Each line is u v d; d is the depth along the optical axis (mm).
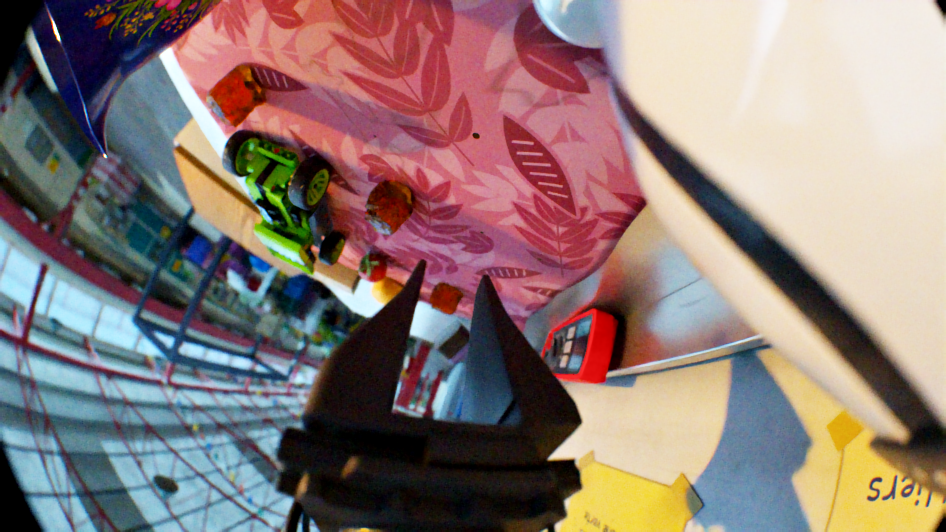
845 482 53
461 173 214
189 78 168
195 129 533
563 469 71
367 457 59
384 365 77
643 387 299
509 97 146
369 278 393
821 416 92
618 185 174
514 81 136
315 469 51
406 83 153
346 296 815
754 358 167
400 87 157
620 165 161
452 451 63
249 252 4413
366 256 400
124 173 3510
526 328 512
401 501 54
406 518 55
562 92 133
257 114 205
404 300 104
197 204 866
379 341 83
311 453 54
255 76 164
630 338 312
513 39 115
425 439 64
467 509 58
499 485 58
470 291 430
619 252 238
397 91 160
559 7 81
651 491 205
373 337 84
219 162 599
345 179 266
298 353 5521
